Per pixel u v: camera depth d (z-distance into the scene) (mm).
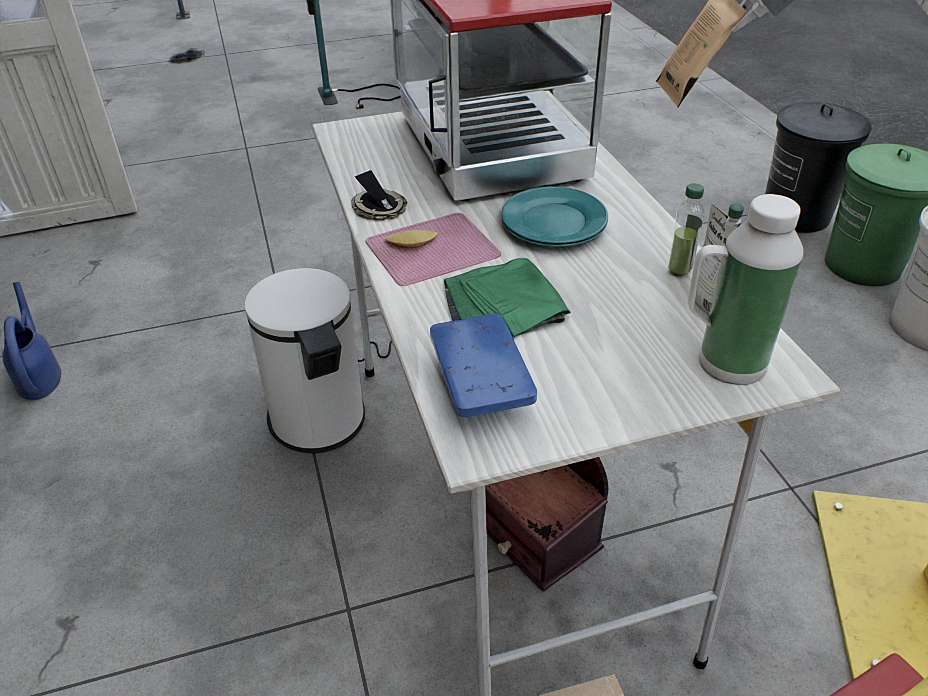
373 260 1441
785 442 2160
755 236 1043
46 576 1881
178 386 2373
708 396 1160
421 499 2035
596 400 1158
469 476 1053
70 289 2758
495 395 1090
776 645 1717
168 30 4736
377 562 1894
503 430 1116
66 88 2780
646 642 1727
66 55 2701
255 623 1779
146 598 1832
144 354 2488
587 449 1086
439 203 1590
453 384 1108
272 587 1848
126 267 2854
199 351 2494
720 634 1738
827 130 2695
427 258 1437
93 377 2411
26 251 2945
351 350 2051
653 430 1110
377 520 1987
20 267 2866
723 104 3808
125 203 3084
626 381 1187
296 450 2165
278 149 3535
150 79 4170
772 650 1708
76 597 1837
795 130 2729
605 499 1780
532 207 1545
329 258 2874
